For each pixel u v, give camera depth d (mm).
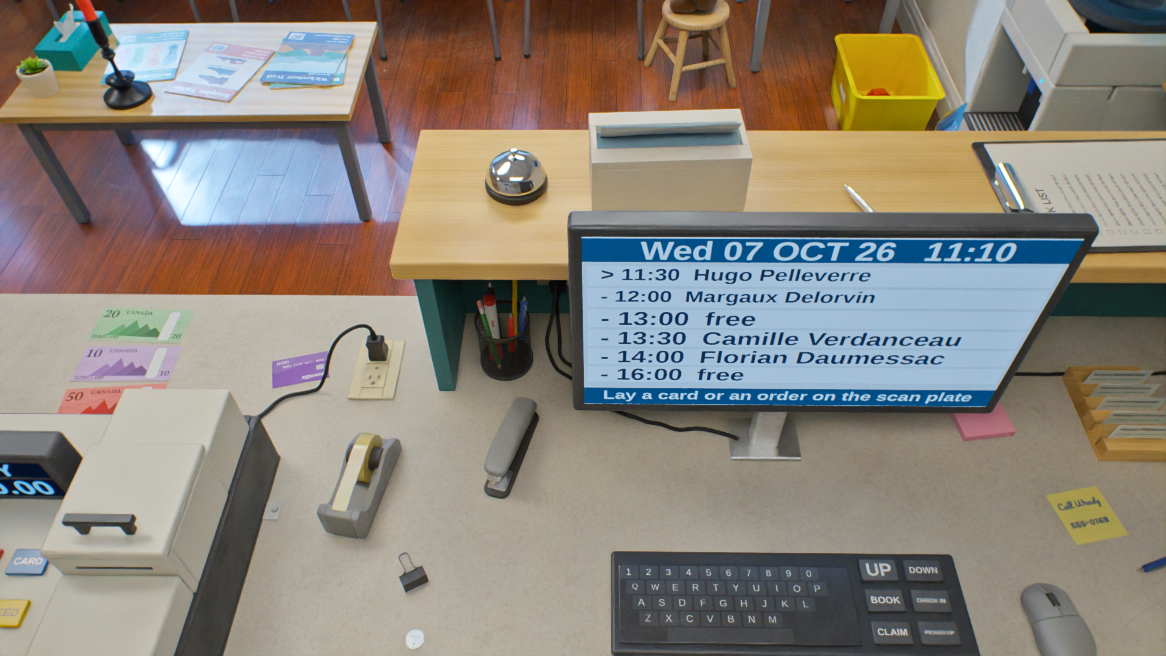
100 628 901
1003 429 1230
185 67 2562
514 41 3451
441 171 1182
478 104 3166
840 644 1019
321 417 1266
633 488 1183
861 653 1017
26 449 960
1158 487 1177
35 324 1392
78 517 899
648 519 1152
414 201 1141
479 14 3593
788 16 3561
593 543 1129
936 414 1260
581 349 1013
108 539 914
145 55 2599
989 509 1157
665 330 983
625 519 1152
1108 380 1252
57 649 887
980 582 1089
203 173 2914
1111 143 1203
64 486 998
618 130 1065
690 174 1075
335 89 2479
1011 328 971
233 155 2978
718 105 3149
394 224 2736
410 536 1138
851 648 1020
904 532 1136
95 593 927
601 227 869
